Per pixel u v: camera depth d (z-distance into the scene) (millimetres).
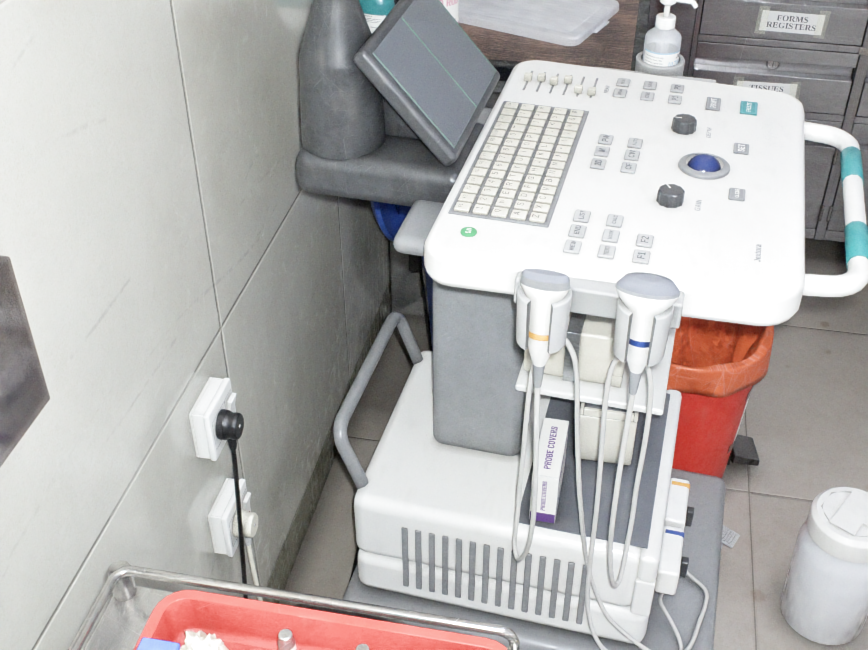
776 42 2521
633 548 1605
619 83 1610
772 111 1544
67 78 1040
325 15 1351
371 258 2440
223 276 1522
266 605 981
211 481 1572
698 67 2603
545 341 1213
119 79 1145
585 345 1539
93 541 1213
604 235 1277
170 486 1419
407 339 1925
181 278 1374
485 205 1327
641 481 1711
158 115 1250
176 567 1475
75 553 1173
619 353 1195
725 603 2014
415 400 1866
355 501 1693
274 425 1850
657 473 1725
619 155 1440
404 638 959
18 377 973
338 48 1362
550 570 1657
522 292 1186
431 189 1427
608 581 1637
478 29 1997
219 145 1449
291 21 1686
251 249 1626
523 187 1361
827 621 1895
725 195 1357
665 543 1698
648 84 1607
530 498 1618
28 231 1003
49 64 1005
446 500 1679
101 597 988
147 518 1356
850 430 2390
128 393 1258
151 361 1312
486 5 2045
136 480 1310
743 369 1981
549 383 1578
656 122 1516
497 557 1668
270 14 1587
